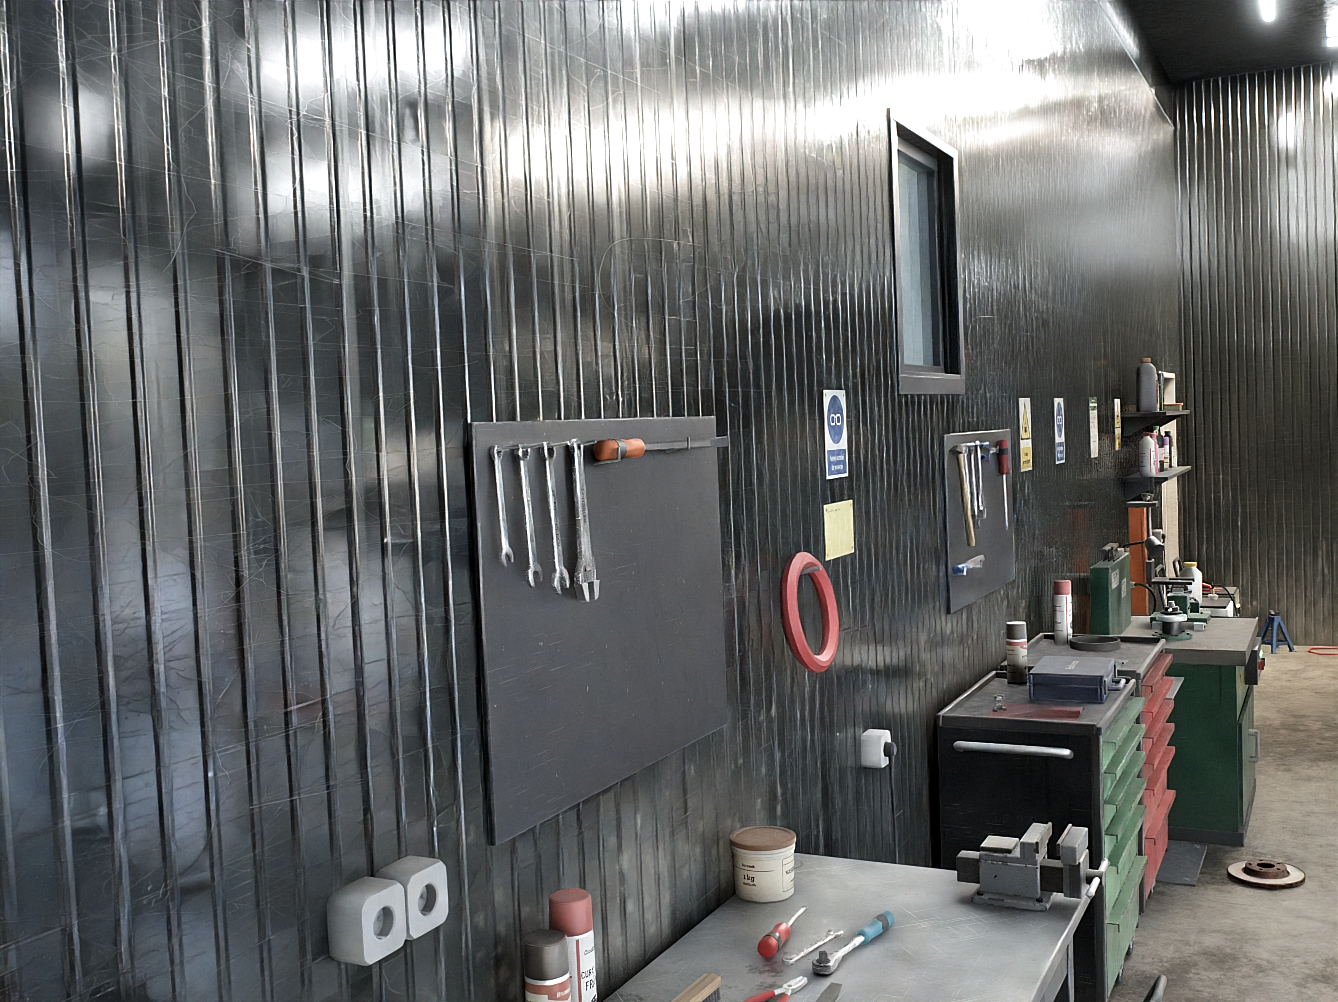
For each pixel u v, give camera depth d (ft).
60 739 4.100
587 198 7.051
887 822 11.510
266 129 4.934
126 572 4.337
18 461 3.983
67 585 4.133
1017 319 16.463
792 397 9.648
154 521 4.443
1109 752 12.230
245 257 4.832
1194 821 18.162
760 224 9.161
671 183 7.944
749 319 8.965
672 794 7.841
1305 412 32.142
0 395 3.932
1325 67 31.437
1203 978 13.826
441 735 5.845
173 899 4.488
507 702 6.241
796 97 9.810
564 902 6.228
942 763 12.466
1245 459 32.821
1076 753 11.902
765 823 9.090
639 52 7.601
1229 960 14.245
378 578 5.479
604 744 7.052
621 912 7.270
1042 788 12.059
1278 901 15.872
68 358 4.147
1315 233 31.780
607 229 7.239
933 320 13.822
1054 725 11.961
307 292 5.123
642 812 7.504
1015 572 16.153
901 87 12.200
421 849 5.705
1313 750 22.697
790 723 9.525
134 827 4.348
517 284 6.438
